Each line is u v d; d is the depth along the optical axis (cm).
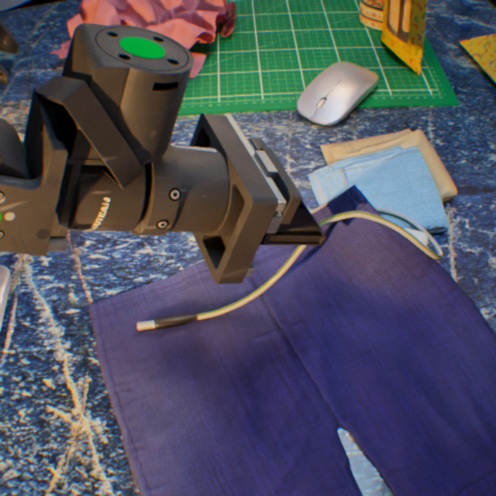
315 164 68.8
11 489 45.4
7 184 33.9
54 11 95.4
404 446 47.1
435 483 44.6
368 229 53.9
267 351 53.4
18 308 57.1
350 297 56.7
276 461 46.8
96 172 38.5
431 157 67.1
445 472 45.2
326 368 52.1
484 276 58.2
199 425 49.0
